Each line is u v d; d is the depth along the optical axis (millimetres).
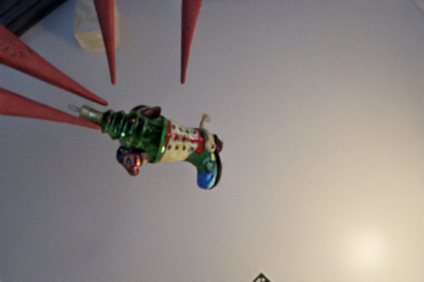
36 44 796
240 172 738
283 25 825
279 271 692
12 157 730
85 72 781
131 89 774
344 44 819
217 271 689
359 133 766
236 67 794
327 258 700
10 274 671
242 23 822
